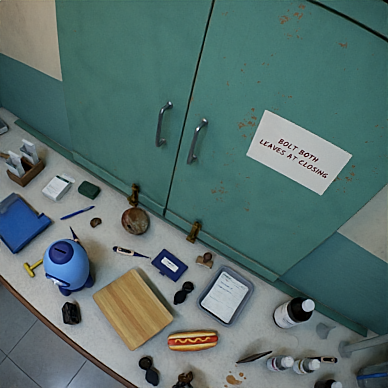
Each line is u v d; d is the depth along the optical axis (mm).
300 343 788
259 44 428
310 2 338
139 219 902
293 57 414
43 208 904
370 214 568
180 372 677
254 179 646
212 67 505
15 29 757
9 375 1153
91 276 755
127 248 886
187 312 794
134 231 875
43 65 814
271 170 601
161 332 740
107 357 662
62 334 669
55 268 615
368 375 635
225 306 821
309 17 355
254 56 448
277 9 371
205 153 672
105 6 514
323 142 489
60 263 614
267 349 761
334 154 492
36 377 1194
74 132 920
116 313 692
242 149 605
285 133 521
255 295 872
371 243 617
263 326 808
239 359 729
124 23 525
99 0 509
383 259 626
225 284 869
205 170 712
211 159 675
